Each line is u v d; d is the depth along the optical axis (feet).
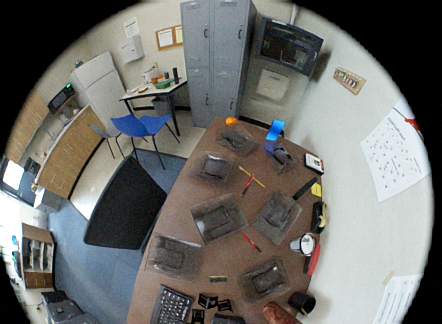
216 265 1.440
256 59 2.289
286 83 2.669
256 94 3.916
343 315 0.483
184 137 5.160
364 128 0.653
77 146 3.519
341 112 1.108
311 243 1.258
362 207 0.817
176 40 1.697
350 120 0.923
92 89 2.155
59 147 2.324
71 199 4.162
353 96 0.614
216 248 1.503
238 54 1.724
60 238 3.401
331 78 0.991
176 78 2.773
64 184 3.418
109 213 1.301
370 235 0.609
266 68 2.470
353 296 0.513
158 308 1.175
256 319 1.199
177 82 2.952
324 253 1.322
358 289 0.498
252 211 1.652
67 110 2.051
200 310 1.242
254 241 1.534
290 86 2.859
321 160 1.851
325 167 1.779
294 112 3.884
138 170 1.559
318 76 1.522
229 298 1.309
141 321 1.115
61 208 3.959
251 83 3.468
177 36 1.483
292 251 1.489
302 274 1.382
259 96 3.959
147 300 1.246
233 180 1.783
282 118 4.539
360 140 0.803
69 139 2.774
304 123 2.887
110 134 3.532
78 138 3.350
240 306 1.272
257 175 1.821
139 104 5.715
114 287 3.153
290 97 3.340
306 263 1.405
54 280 2.340
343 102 0.952
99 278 3.171
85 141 3.930
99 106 3.312
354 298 0.485
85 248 3.483
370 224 0.643
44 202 2.541
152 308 1.212
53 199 3.378
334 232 1.258
